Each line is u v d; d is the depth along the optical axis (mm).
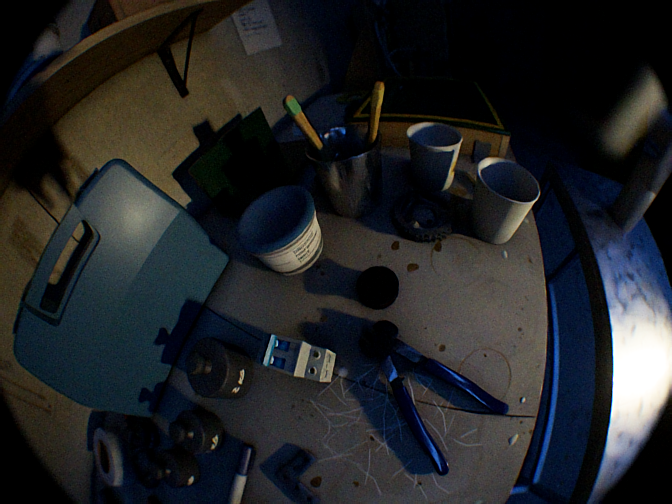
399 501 121
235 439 197
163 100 317
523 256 244
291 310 294
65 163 159
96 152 218
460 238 290
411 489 128
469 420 159
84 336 132
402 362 221
